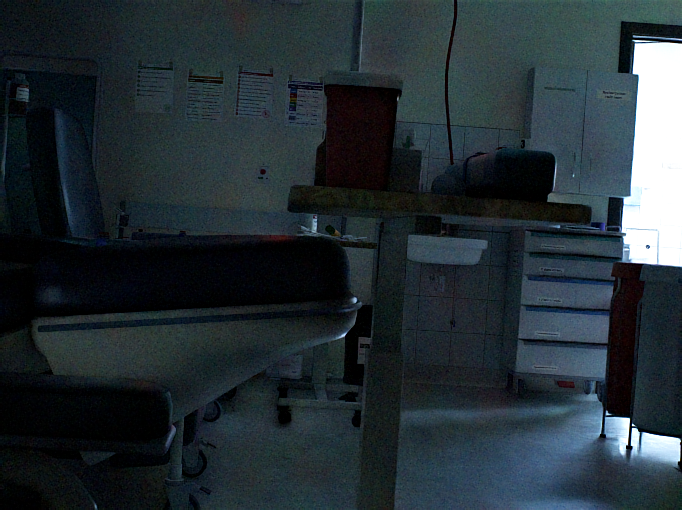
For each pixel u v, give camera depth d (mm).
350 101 1644
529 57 7213
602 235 6932
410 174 1794
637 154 11247
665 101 11258
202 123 7124
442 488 4177
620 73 7040
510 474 4516
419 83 7183
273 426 5244
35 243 2313
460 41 7192
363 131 1647
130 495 3754
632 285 5507
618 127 7044
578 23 7225
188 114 7117
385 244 2296
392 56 7173
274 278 1655
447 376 7214
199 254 1660
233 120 7133
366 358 2302
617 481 4523
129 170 7107
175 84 7113
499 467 4642
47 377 1018
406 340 7196
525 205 1614
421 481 4273
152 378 1703
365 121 1646
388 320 2298
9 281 1649
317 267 1675
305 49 7147
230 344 1659
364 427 2291
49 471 989
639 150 11247
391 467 2294
